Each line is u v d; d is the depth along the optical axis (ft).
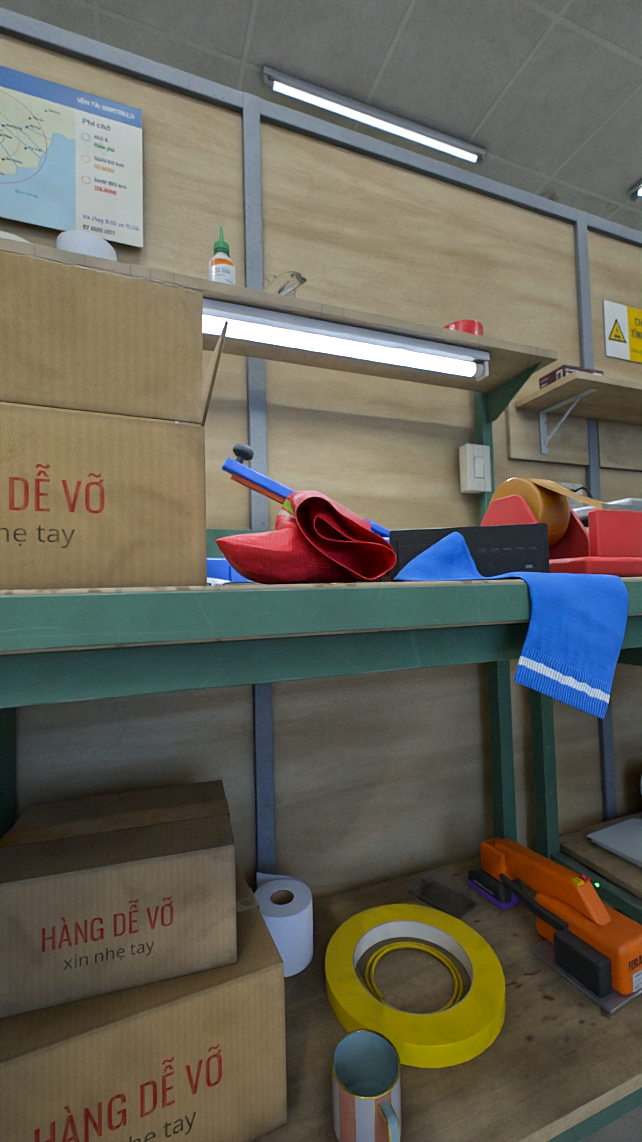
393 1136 1.744
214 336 3.045
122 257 3.248
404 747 3.831
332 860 3.569
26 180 2.996
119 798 2.461
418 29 6.534
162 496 1.295
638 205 9.687
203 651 0.946
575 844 3.989
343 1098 1.858
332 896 3.394
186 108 3.456
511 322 4.452
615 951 2.507
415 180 4.143
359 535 1.183
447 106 7.591
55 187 3.053
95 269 2.391
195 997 1.833
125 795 2.496
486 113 7.716
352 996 2.443
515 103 7.571
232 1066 1.875
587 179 9.032
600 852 3.861
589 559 1.500
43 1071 1.623
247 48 6.705
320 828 3.548
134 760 3.119
